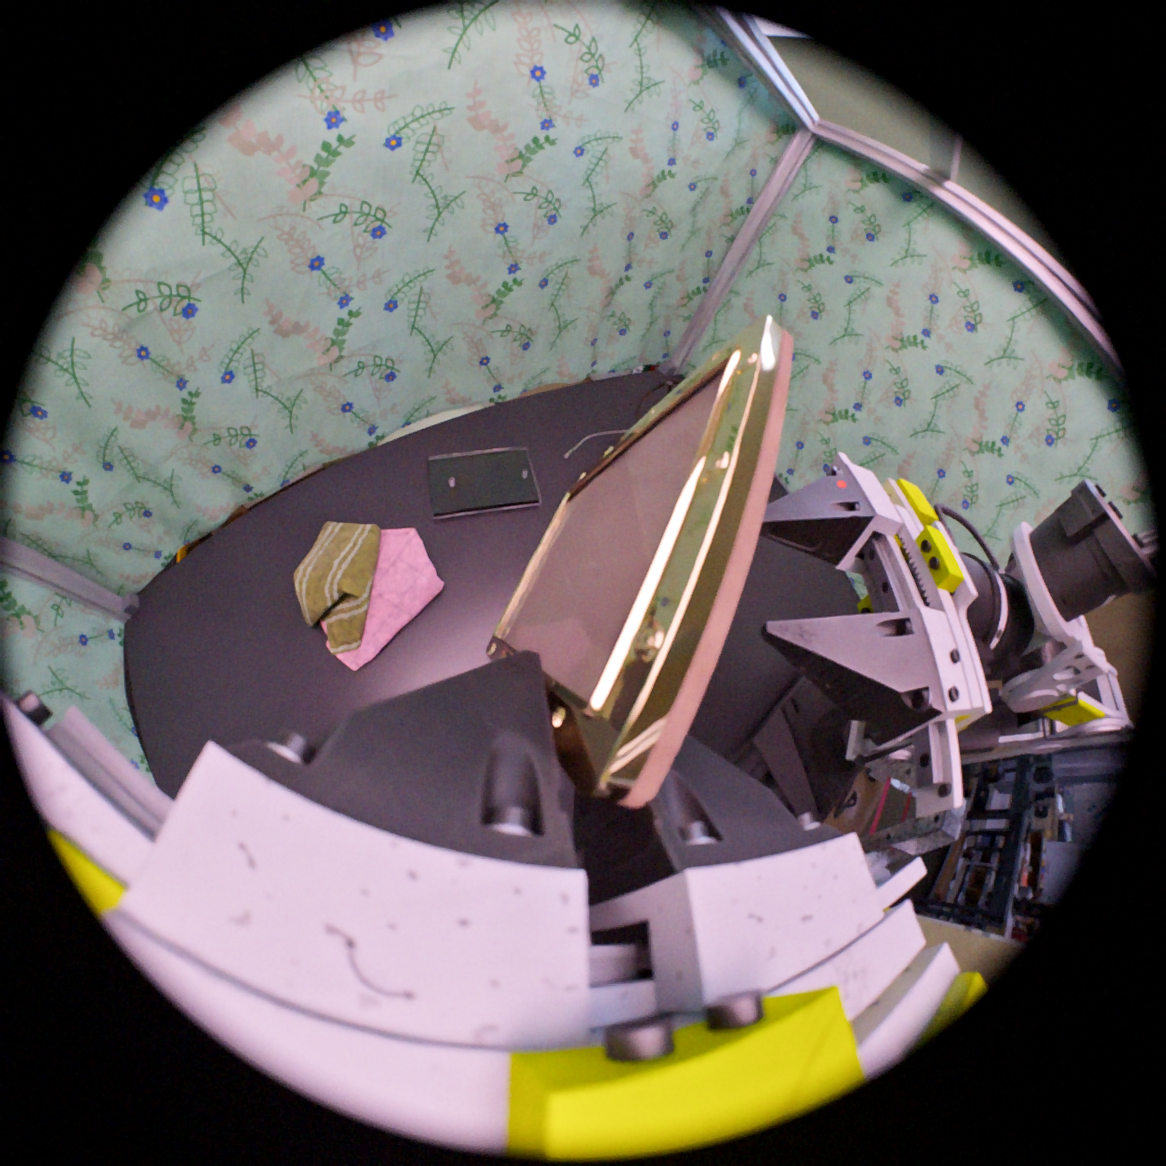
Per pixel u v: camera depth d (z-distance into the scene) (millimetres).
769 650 510
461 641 411
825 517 131
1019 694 87
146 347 107
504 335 455
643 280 480
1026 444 185
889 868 1139
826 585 606
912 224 158
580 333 536
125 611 236
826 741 373
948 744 64
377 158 125
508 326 442
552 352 557
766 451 59
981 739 167
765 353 64
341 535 375
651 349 698
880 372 391
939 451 358
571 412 609
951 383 274
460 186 206
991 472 270
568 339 543
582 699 61
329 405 372
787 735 409
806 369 515
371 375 385
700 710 446
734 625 512
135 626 252
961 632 79
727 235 419
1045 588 57
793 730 406
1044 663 72
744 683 477
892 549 122
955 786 53
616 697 52
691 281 531
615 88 115
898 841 691
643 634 53
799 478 656
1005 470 241
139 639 250
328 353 305
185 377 172
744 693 471
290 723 314
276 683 326
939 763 64
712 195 319
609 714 51
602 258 398
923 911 823
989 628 85
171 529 293
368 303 291
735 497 55
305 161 84
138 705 214
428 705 51
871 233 229
